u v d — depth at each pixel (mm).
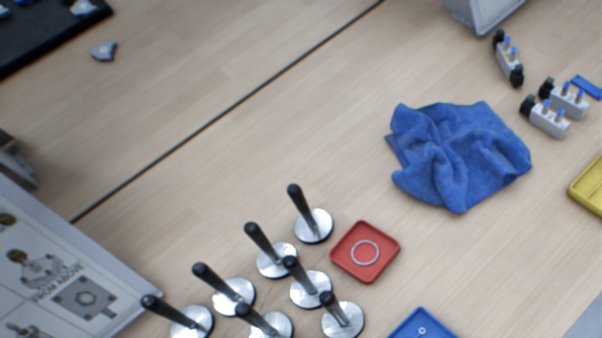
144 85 748
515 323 585
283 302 600
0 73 748
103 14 801
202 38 788
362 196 661
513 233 635
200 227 645
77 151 699
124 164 688
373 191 664
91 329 560
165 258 627
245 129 711
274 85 745
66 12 813
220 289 552
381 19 800
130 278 565
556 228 637
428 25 793
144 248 633
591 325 1492
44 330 526
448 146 642
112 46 774
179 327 578
